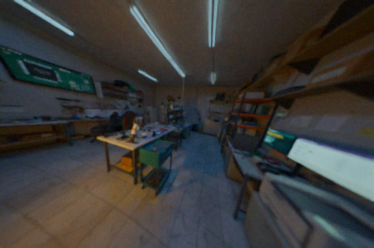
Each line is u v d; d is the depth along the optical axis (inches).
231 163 70.84
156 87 243.80
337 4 54.39
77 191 55.97
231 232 43.81
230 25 58.17
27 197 55.02
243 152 61.23
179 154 103.50
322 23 57.34
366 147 33.68
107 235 39.94
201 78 147.84
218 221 46.46
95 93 128.33
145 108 222.72
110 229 41.32
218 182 69.36
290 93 44.89
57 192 56.10
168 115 115.00
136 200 51.43
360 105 36.32
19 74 91.26
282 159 55.17
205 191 60.62
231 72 117.12
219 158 104.23
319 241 22.74
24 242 41.14
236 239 42.22
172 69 124.68
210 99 190.12
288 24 59.48
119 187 58.14
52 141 108.59
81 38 93.65
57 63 104.67
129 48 91.36
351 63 32.33
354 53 41.87
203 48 77.63
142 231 40.73
